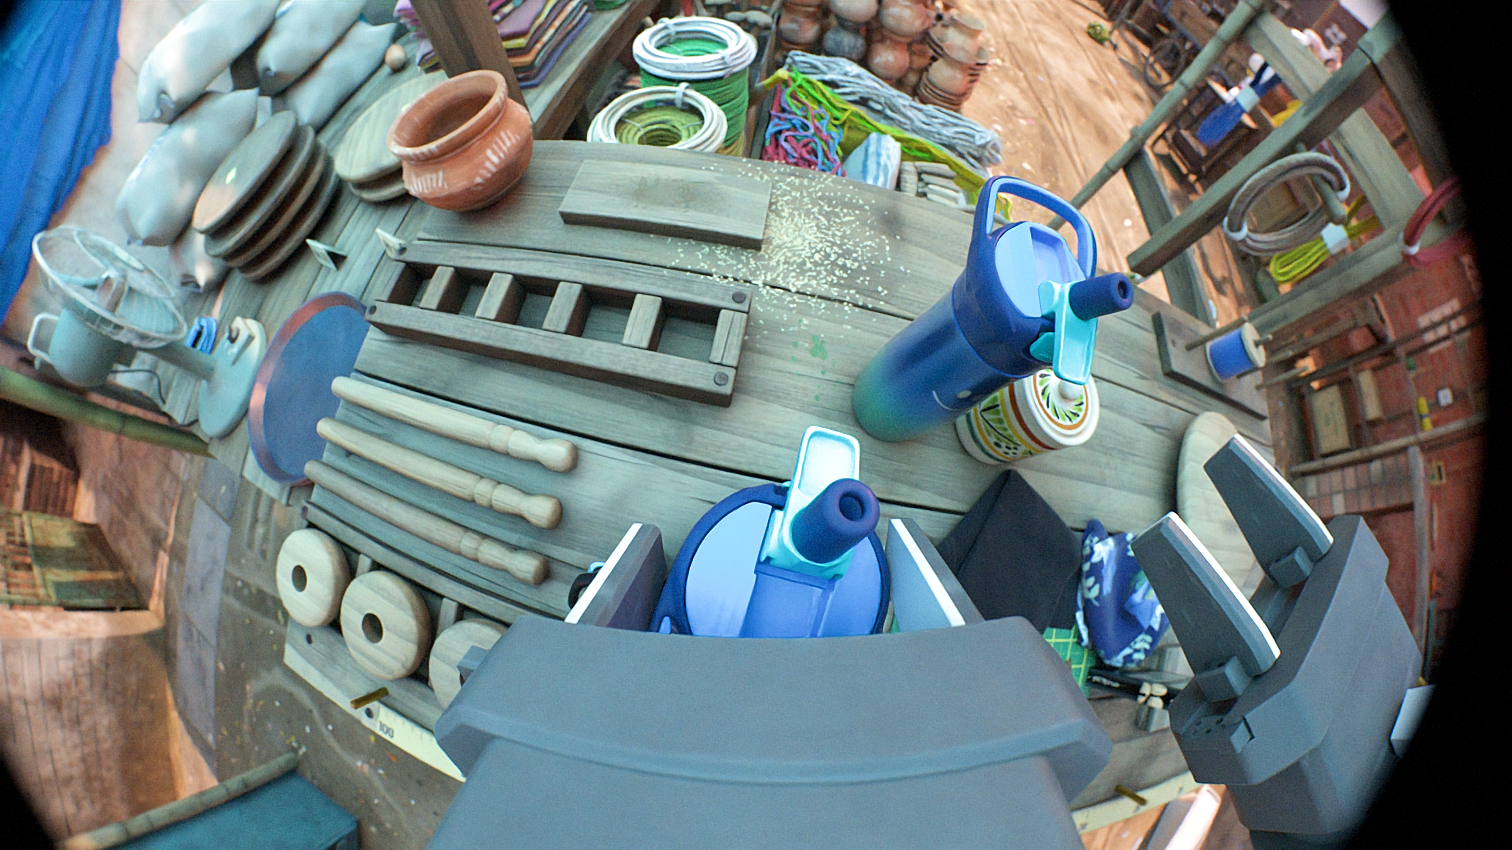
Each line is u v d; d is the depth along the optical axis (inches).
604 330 13.52
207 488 42.15
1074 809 7.39
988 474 11.76
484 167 12.54
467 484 11.12
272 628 36.20
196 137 13.77
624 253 14.46
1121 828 23.22
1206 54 11.10
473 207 14.11
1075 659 9.41
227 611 36.16
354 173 18.10
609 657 2.25
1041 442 8.74
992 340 5.91
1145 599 8.53
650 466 12.17
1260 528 2.64
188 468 43.34
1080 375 4.68
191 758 25.12
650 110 25.55
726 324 11.97
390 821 28.74
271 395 16.74
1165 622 8.13
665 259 14.33
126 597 29.50
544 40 22.29
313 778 29.32
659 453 12.49
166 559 37.66
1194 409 12.06
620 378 12.09
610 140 22.73
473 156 12.11
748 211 13.97
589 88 29.39
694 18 26.15
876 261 14.21
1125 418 12.10
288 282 19.94
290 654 9.87
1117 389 12.49
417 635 9.22
